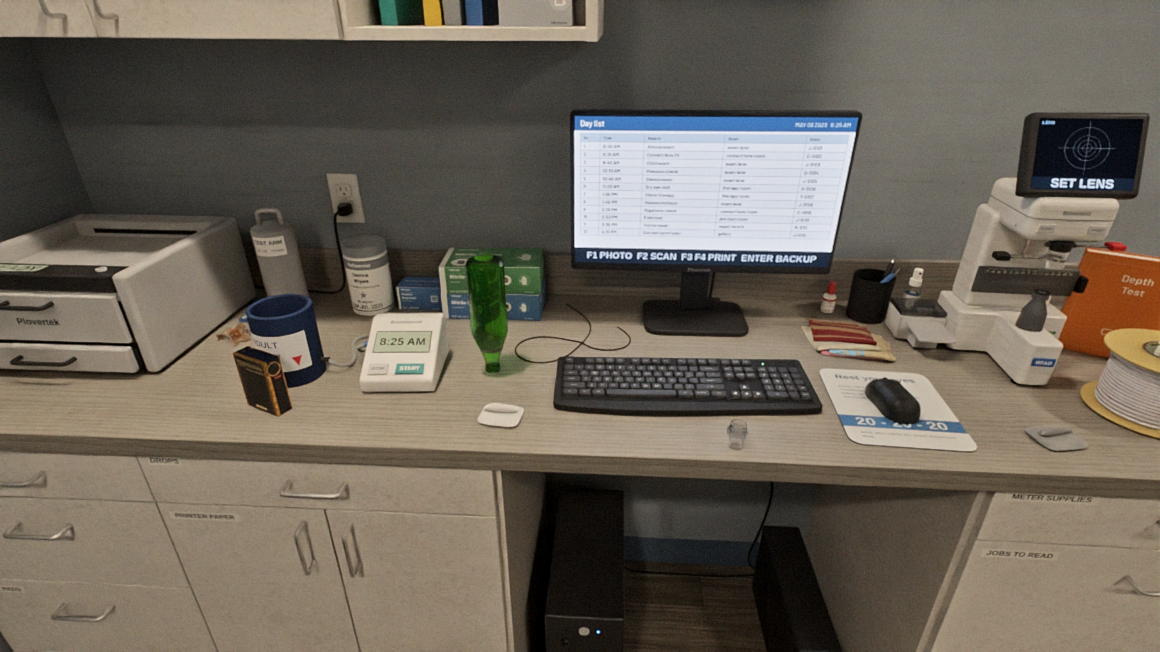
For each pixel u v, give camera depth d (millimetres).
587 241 1272
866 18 1189
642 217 1241
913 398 1006
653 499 1785
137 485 1063
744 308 1405
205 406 1061
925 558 1132
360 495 1041
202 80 1323
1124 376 1002
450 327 1324
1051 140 1009
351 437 982
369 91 1310
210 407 1058
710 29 1214
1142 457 936
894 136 1284
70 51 1314
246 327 1326
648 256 1279
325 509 1070
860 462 925
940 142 1284
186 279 1212
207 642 1254
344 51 1277
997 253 1069
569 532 1509
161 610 1216
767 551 1636
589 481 1770
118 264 1202
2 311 1096
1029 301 1109
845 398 1072
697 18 1207
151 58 1309
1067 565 1010
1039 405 1058
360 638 1218
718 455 940
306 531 1089
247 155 1392
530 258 1345
